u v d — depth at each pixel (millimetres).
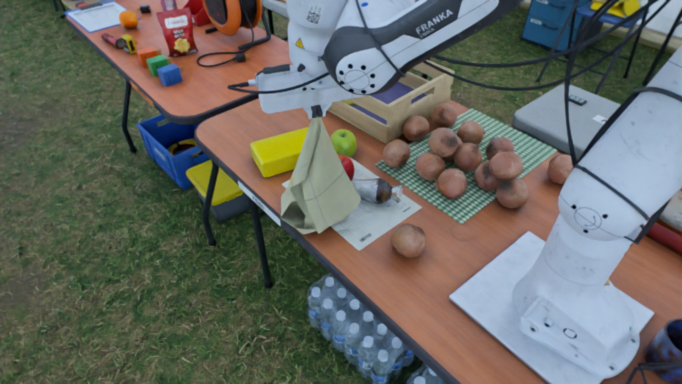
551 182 1137
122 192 2207
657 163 524
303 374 1516
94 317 1675
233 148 1248
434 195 1100
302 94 745
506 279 898
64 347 1579
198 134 1299
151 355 1568
